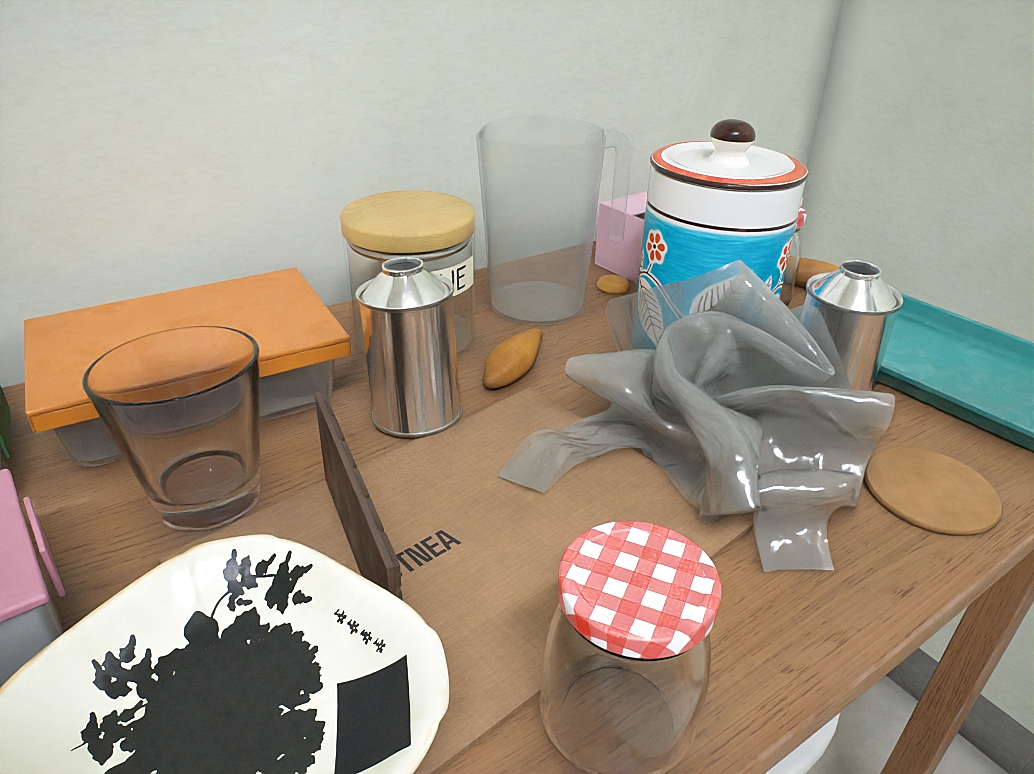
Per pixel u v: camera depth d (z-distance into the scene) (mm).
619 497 492
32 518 367
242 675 324
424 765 332
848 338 530
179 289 665
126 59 561
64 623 397
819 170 1089
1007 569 468
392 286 503
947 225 955
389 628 321
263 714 309
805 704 367
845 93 1020
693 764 340
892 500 493
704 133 952
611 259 808
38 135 551
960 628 751
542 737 350
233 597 348
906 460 531
